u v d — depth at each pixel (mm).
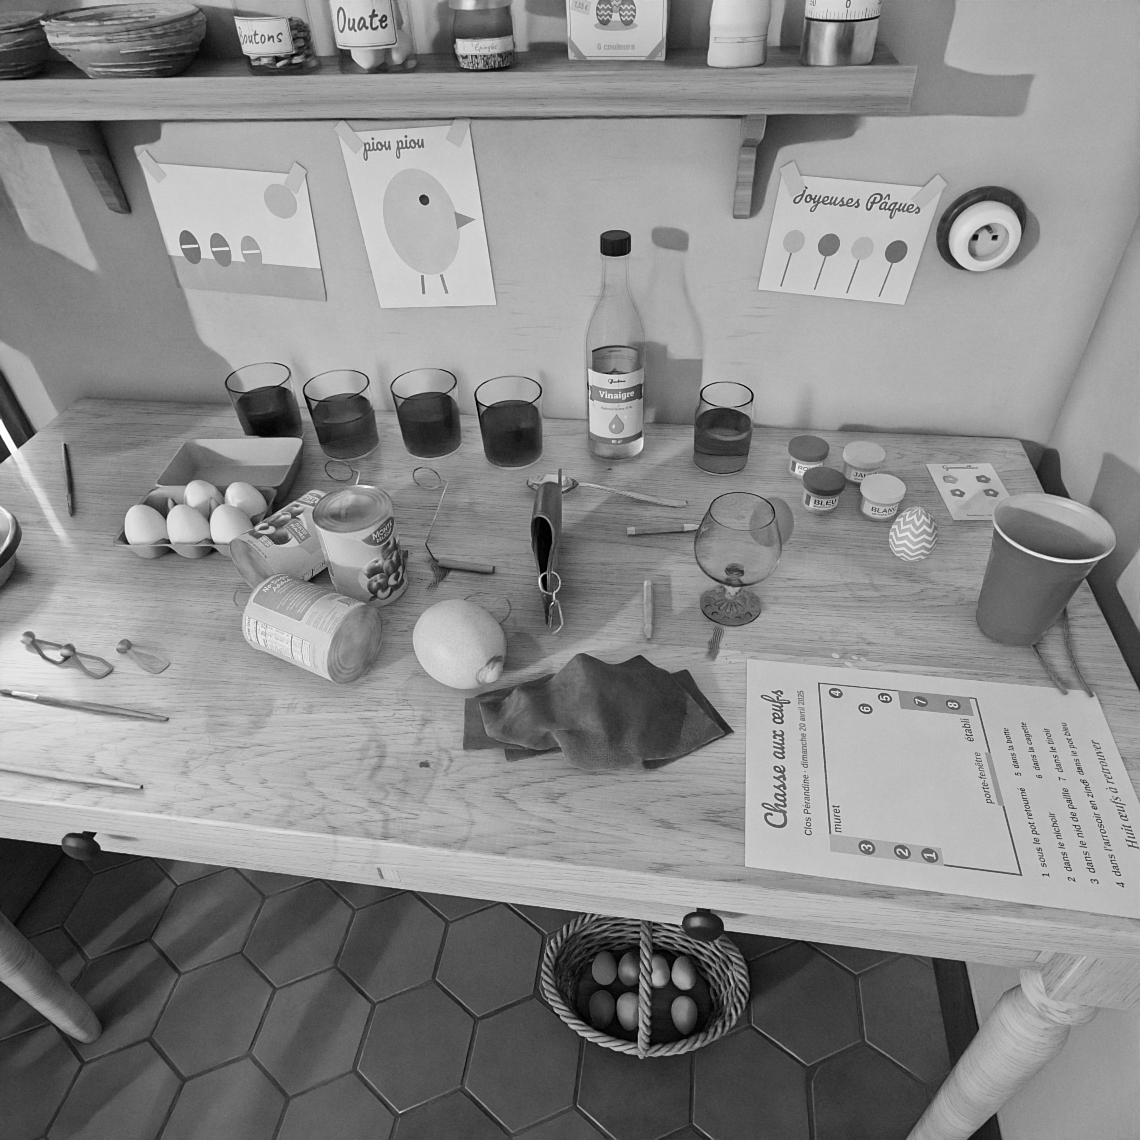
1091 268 888
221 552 890
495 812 655
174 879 1443
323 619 723
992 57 780
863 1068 1177
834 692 731
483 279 997
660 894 624
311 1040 1236
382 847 642
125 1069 1216
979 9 758
